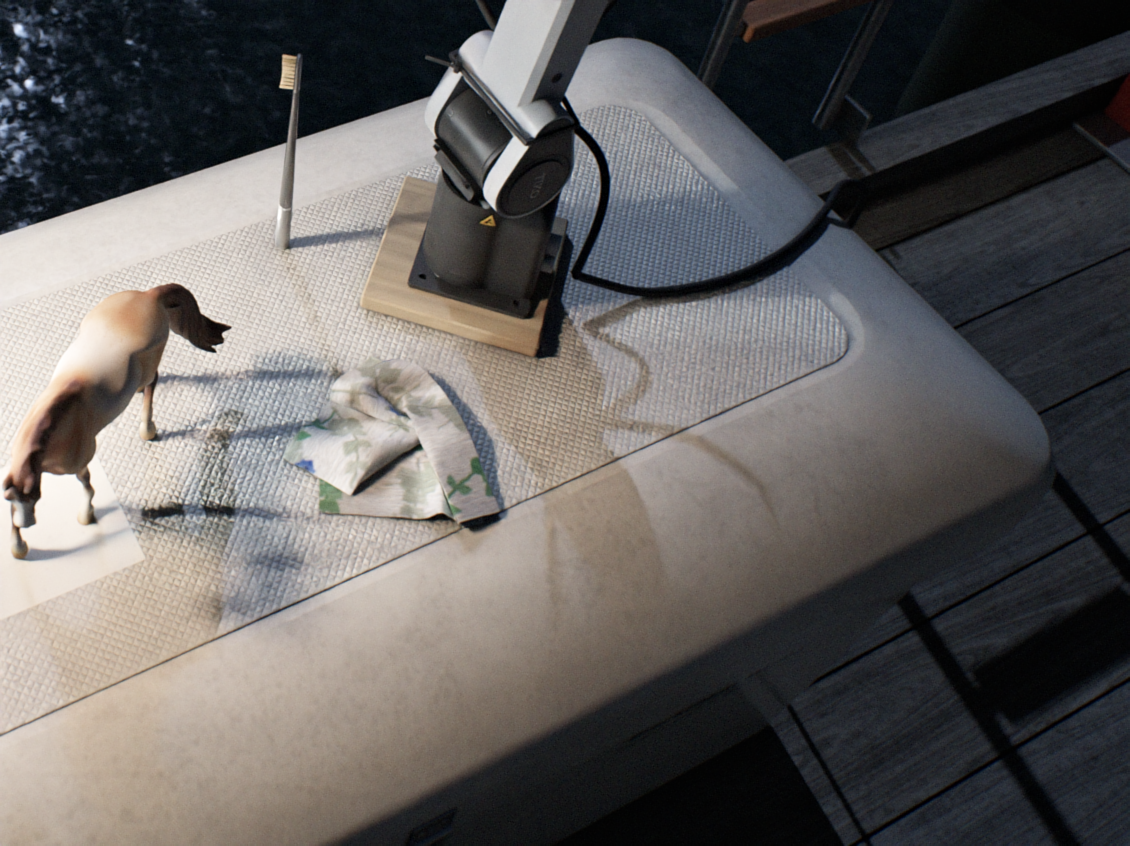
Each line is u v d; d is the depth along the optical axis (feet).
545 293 3.264
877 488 3.102
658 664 2.886
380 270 3.292
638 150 3.671
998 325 5.927
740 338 3.253
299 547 2.837
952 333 3.452
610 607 2.864
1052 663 4.885
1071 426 5.583
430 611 2.773
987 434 3.219
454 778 2.729
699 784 4.548
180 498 2.903
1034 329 5.920
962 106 6.535
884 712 4.739
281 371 3.136
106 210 3.586
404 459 2.984
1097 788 4.590
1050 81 6.683
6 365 3.117
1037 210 6.405
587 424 3.071
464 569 2.831
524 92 2.823
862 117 6.198
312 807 2.624
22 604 2.726
